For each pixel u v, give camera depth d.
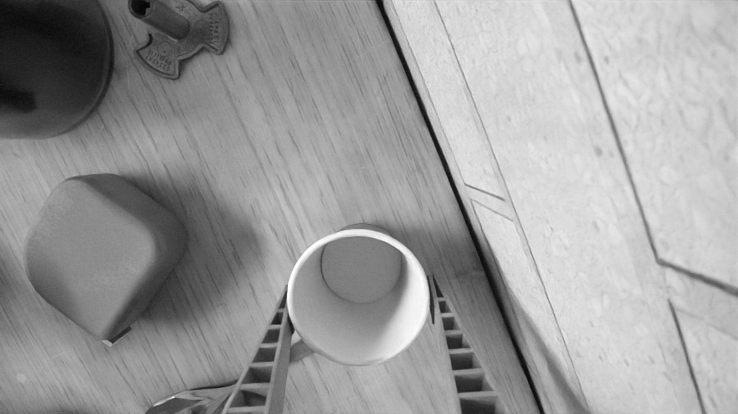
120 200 0.213
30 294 0.253
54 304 0.216
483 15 0.100
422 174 0.242
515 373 0.259
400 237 0.247
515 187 0.133
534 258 0.145
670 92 0.052
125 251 0.211
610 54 0.060
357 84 0.235
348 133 0.239
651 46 0.051
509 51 0.094
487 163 0.155
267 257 0.249
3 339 0.257
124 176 0.242
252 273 0.250
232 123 0.238
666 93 0.052
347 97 0.236
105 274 0.213
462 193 0.237
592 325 0.115
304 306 0.203
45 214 0.208
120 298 0.214
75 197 0.207
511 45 0.092
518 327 0.236
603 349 0.114
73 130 0.239
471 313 0.253
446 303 0.189
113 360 0.259
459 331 0.174
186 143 0.240
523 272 0.170
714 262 0.056
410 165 0.241
